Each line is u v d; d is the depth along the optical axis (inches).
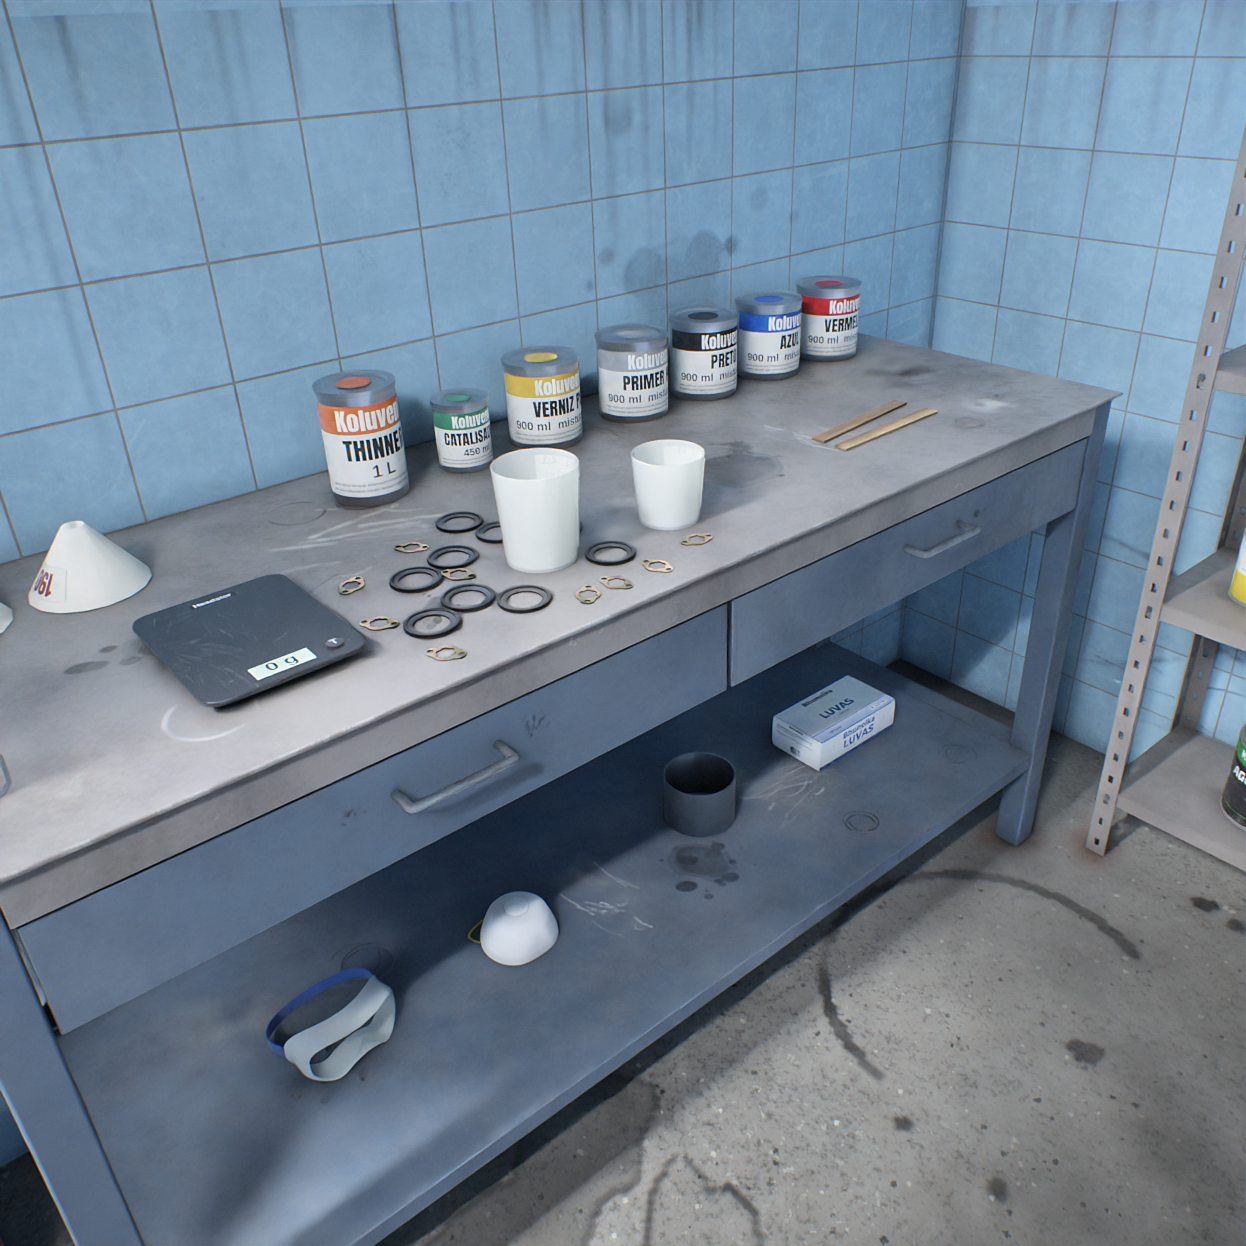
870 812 74.62
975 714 84.29
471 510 55.09
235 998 62.45
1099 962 73.52
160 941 37.34
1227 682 82.70
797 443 61.69
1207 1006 70.04
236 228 52.99
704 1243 57.86
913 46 78.55
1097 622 89.59
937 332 91.99
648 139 66.64
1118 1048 67.52
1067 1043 67.97
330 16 52.28
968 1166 61.10
